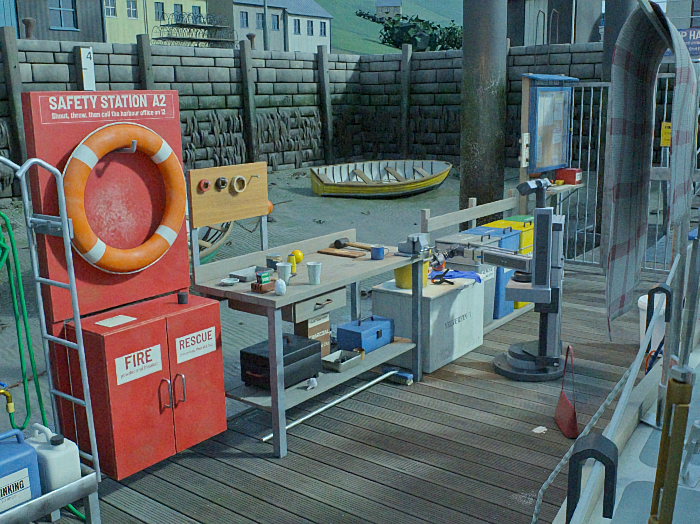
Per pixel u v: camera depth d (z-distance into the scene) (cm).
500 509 334.5
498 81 681.2
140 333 332.8
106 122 338.1
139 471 374.5
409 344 478.6
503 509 334.4
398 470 371.6
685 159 71.0
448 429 415.9
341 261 446.3
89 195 335.8
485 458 382.0
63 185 317.5
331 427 421.2
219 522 328.2
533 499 342.2
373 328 464.5
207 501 345.6
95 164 336.3
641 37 58.8
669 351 130.1
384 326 473.6
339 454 389.3
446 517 329.1
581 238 1014.6
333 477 365.9
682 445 69.0
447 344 513.8
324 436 410.4
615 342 554.7
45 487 297.9
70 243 331.2
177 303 364.8
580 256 848.0
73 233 322.2
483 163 694.1
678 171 68.5
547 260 465.4
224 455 390.2
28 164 284.6
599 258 836.4
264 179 427.4
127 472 336.2
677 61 52.9
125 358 327.9
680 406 68.1
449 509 335.5
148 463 345.2
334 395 466.3
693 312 66.8
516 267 491.3
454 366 512.4
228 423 428.7
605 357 523.6
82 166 320.0
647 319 97.3
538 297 471.1
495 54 674.7
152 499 349.2
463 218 616.9
